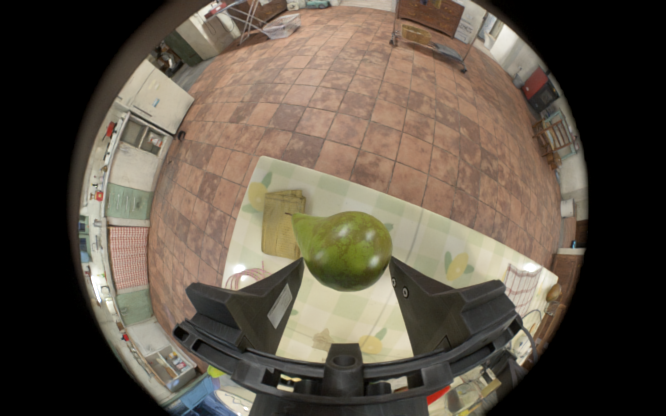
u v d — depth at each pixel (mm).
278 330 75
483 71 950
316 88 1142
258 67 1292
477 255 199
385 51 1123
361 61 1136
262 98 1203
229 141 1192
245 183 1117
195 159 1242
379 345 204
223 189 1142
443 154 957
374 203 234
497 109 897
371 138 1035
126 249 848
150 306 1173
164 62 1681
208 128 1264
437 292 58
